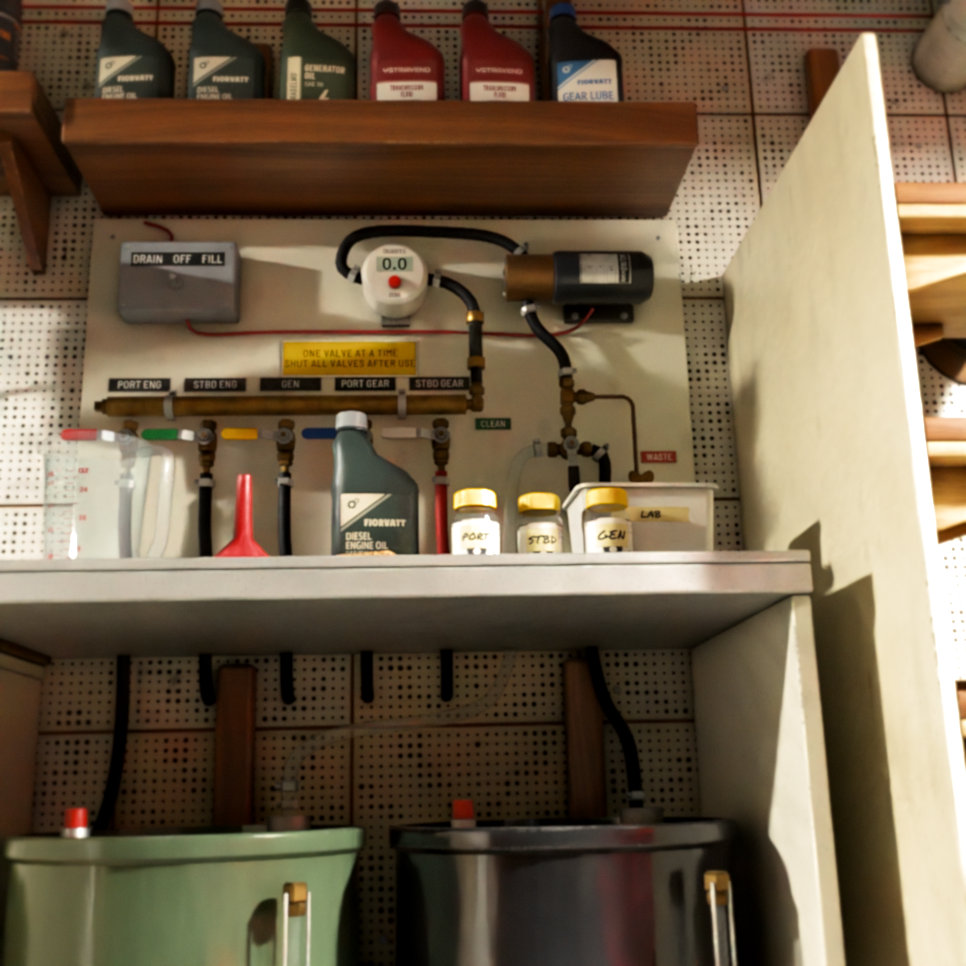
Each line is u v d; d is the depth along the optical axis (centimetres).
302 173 162.6
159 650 149.5
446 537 156.7
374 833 153.0
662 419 166.9
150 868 111.0
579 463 164.6
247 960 111.4
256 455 162.8
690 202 178.3
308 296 169.2
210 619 124.6
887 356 113.4
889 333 112.8
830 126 128.4
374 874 151.7
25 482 162.6
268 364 166.3
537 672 159.1
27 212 162.9
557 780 155.7
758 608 125.4
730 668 139.4
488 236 167.4
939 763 102.7
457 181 165.6
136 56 158.6
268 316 168.1
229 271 164.2
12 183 160.0
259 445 163.2
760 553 116.2
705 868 118.4
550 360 168.4
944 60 178.5
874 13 188.4
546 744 156.9
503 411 166.1
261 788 153.7
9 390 165.9
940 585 105.0
